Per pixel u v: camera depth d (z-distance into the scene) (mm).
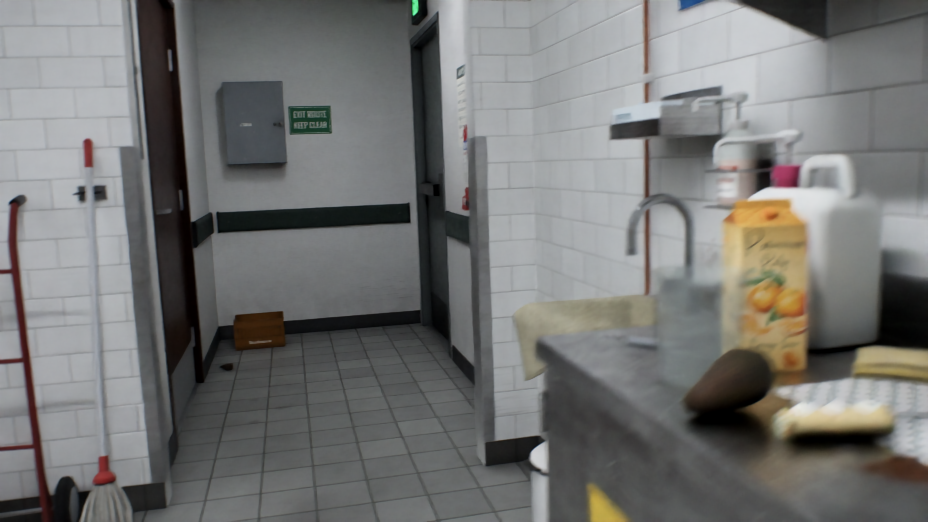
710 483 714
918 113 1069
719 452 712
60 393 2474
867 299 1061
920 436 725
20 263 2396
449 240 4356
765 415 808
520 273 2824
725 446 726
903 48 1087
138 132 2739
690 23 1656
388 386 3978
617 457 955
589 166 2269
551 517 1232
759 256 954
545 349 1172
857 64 1179
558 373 1120
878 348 982
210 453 3106
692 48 1655
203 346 4307
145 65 3213
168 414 3035
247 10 4998
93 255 2362
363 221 5341
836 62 1224
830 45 1235
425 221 5333
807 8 1215
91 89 2386
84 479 2526
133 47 2702
